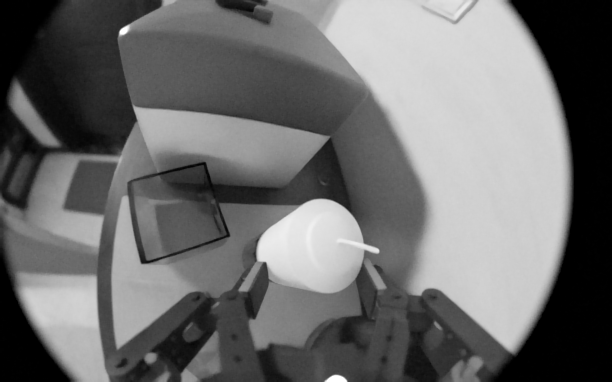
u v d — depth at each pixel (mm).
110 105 722
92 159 823
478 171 126
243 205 233
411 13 172
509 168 88
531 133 59
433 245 174
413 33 183
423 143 200
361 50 307
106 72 535
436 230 173
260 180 232
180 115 115
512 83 68
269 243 110
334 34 397
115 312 106
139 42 58
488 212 111
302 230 89
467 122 136
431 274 166
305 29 151
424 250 185
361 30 297
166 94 95
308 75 101
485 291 91
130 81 77
